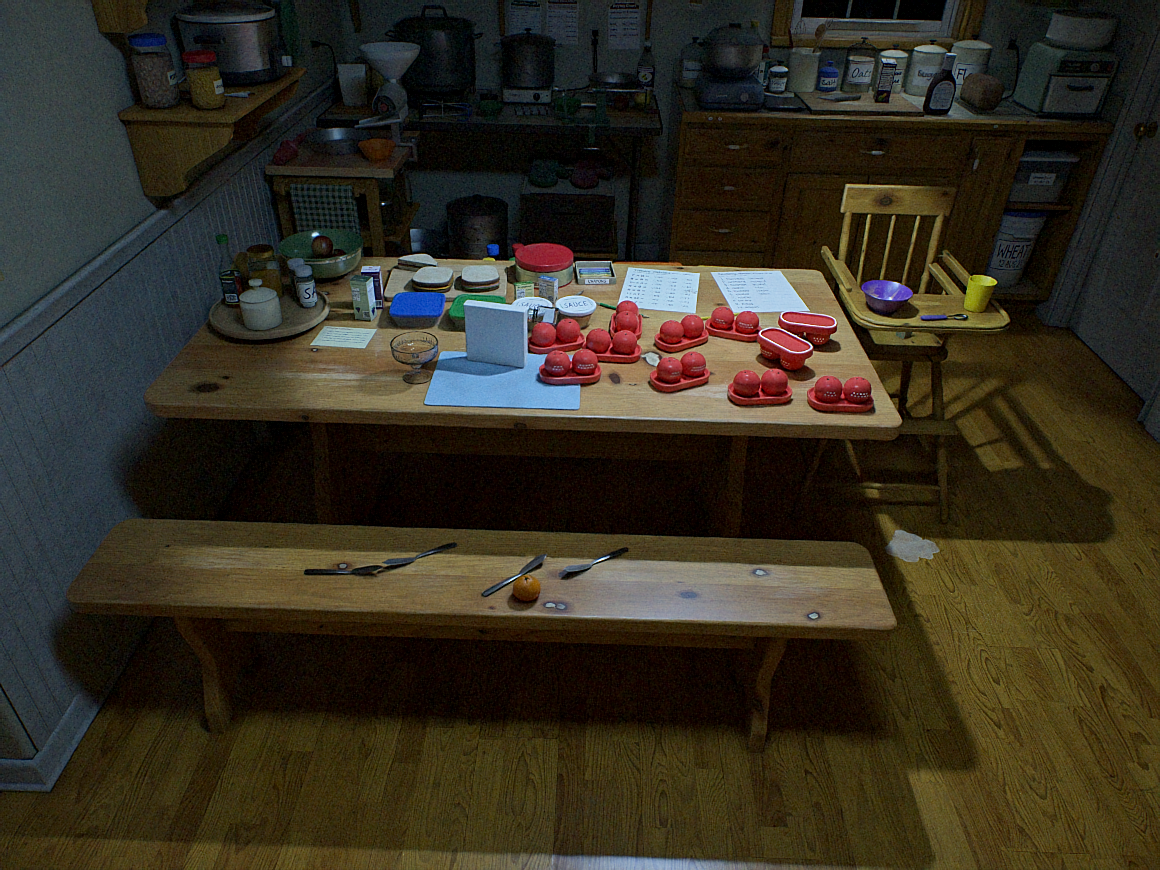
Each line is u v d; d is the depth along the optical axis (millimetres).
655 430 1858
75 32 1927
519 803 1886
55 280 1883
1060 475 2968
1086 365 3647
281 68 2408
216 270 2681
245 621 1958
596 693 2143
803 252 3849
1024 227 3837
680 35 3914
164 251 2349
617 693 2144
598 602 1789
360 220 3257
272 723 2049
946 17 3908
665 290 2405
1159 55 3290
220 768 1945
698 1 3831
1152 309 3363
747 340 2146
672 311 2292
